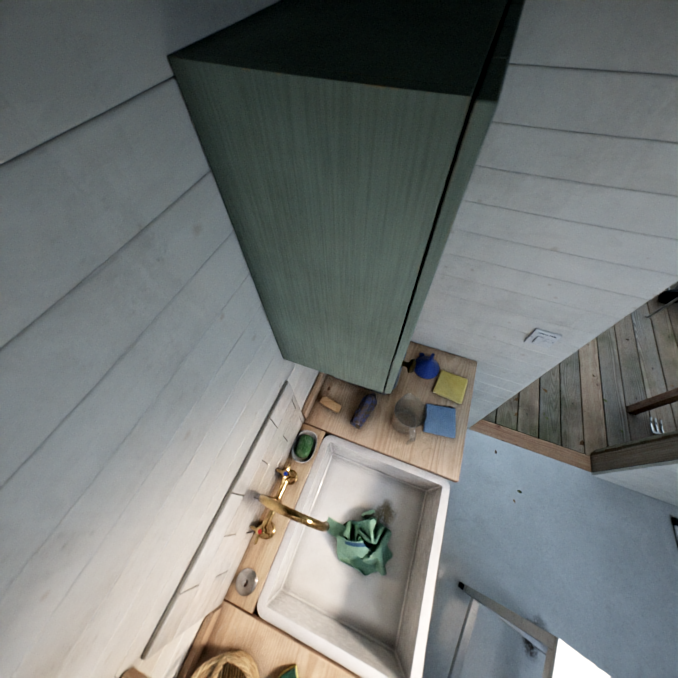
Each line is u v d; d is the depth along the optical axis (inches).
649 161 23.58
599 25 19.28
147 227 12.30
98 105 9.49
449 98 8.88
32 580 12.43
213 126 12.43
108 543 15.76
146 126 11.02
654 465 60.69
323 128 10.88
